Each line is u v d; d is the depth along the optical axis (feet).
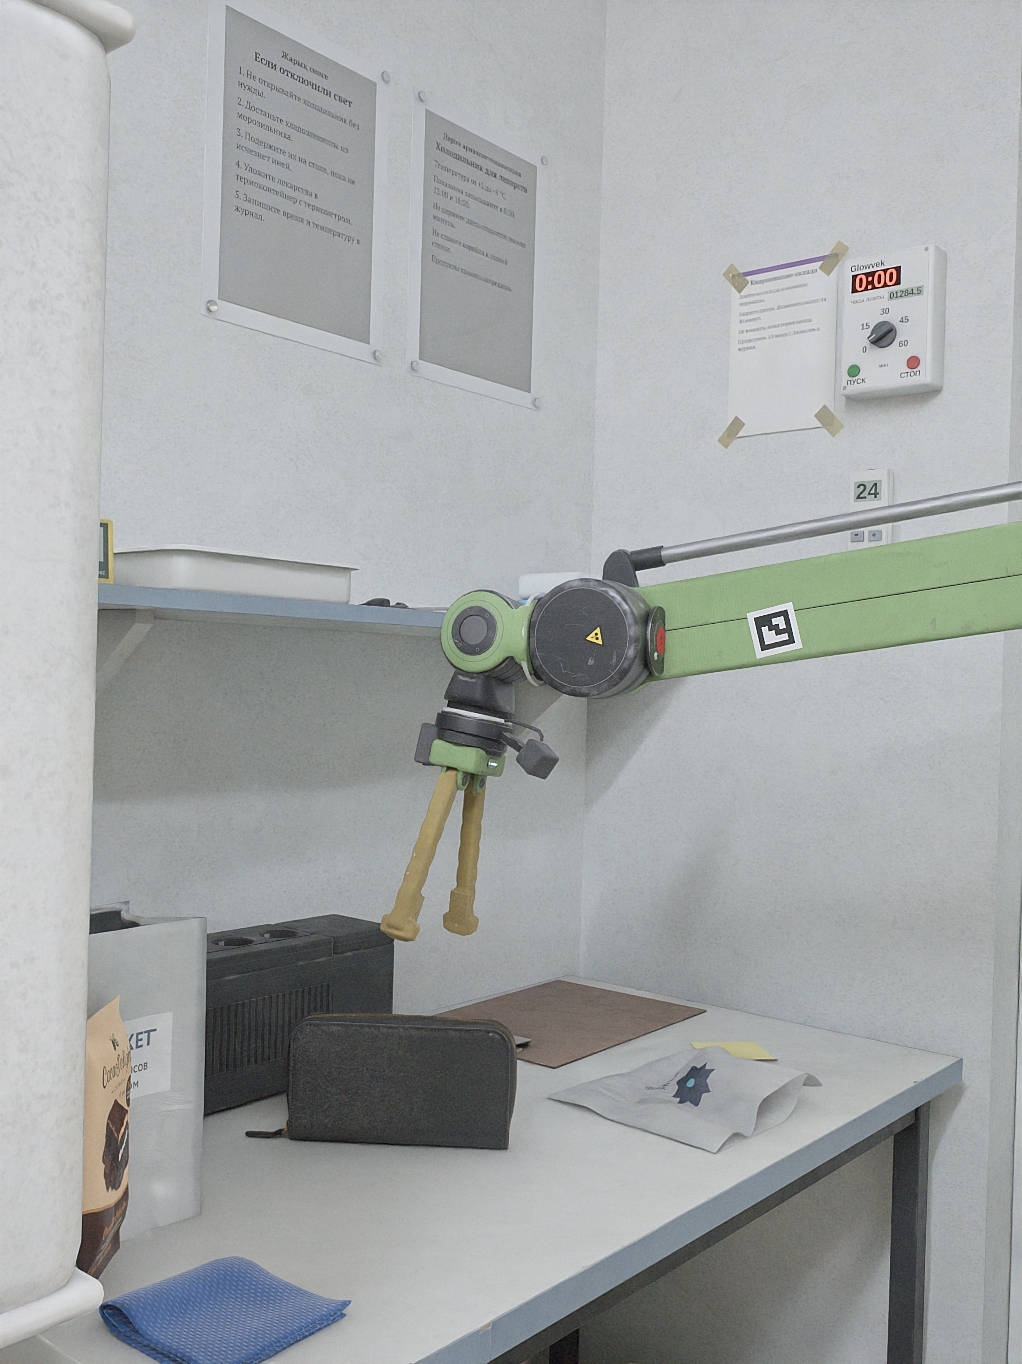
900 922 4.899
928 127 4.869
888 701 4.941
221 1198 3.218
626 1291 3.188
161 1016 3.055
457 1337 2.570
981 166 4.737
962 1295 4.727
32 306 1.475
